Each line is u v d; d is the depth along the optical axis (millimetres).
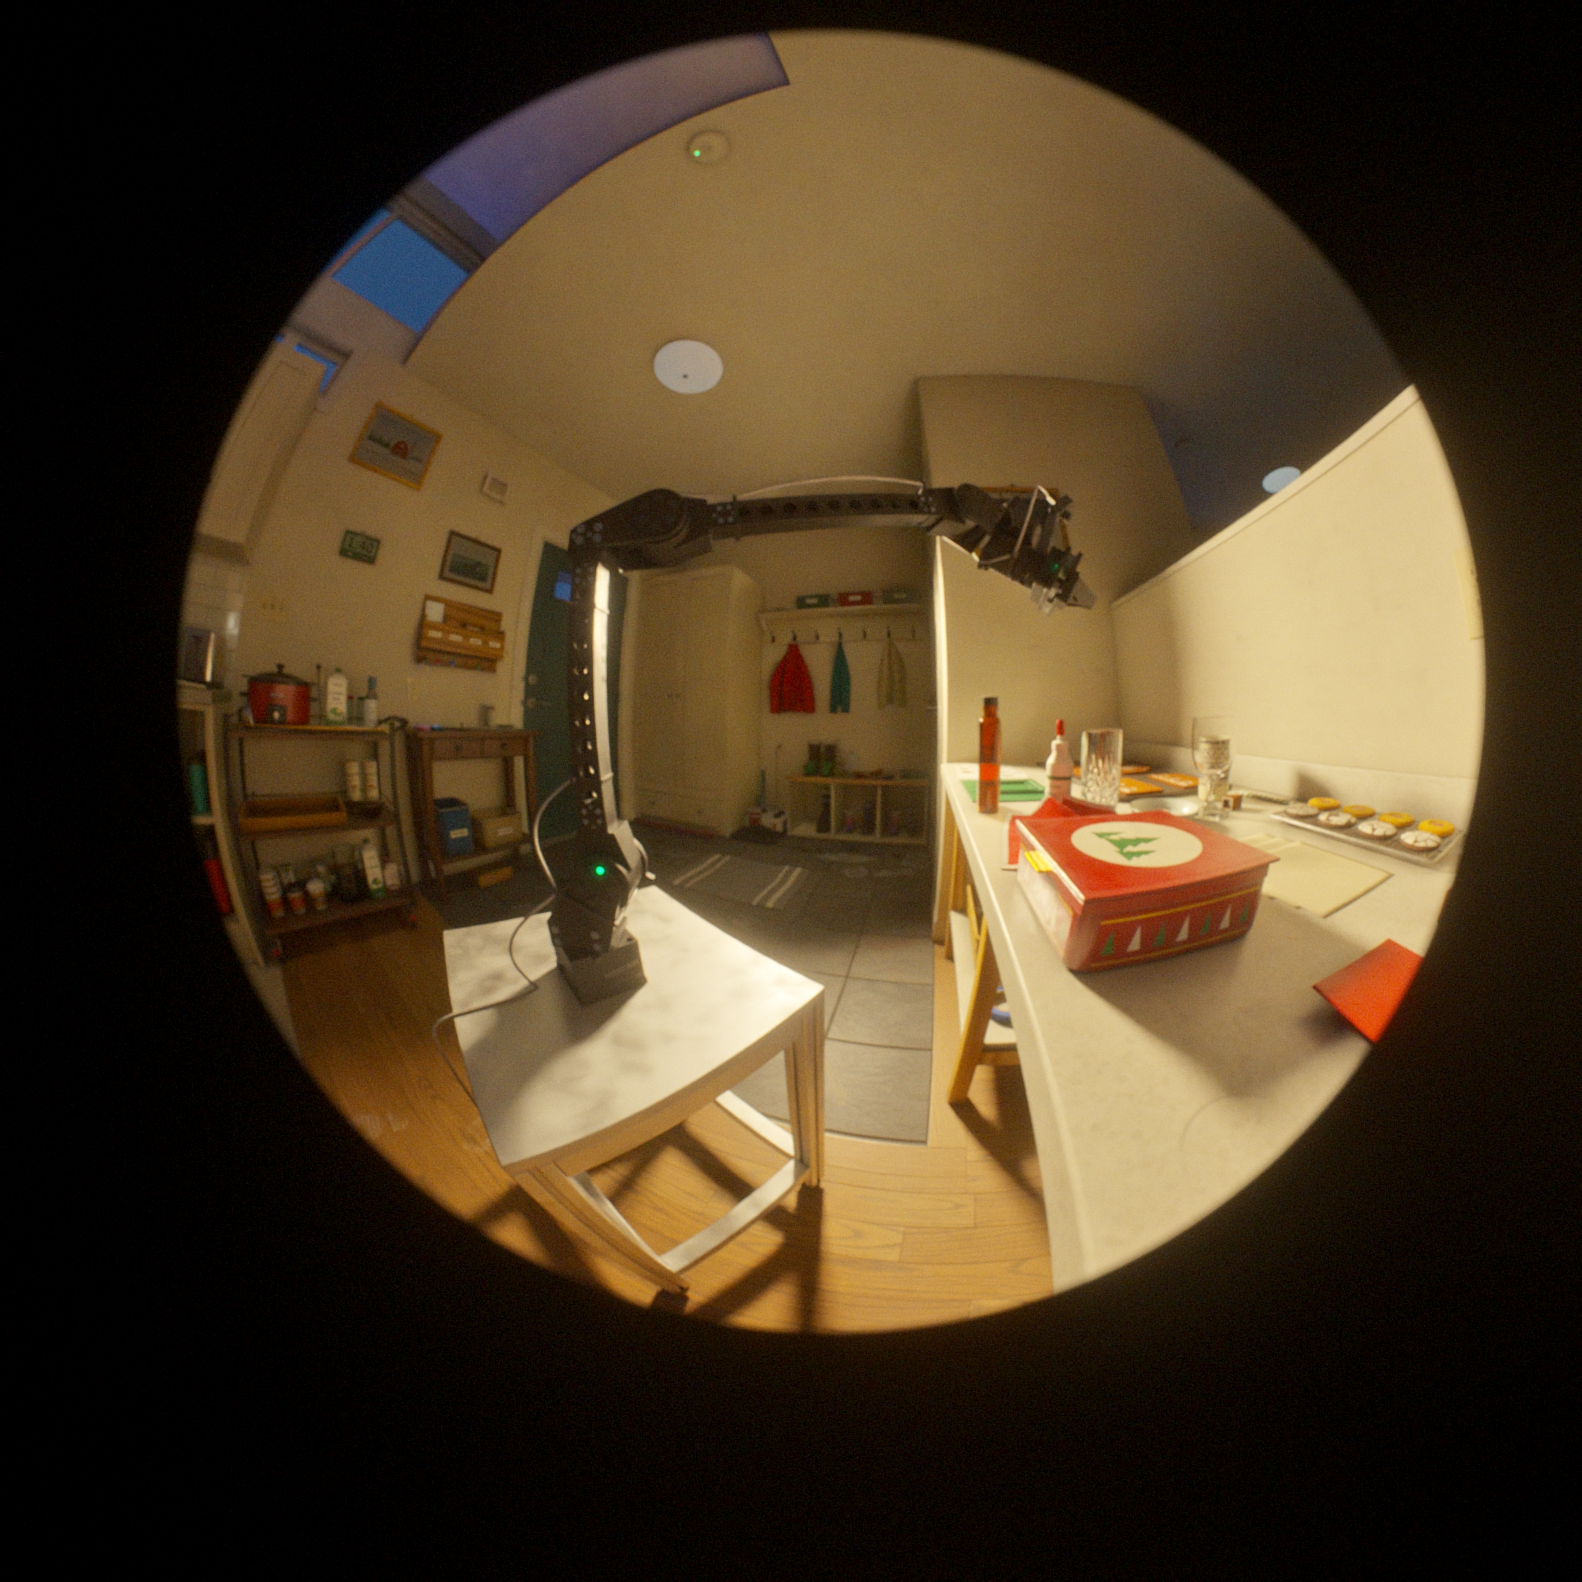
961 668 1319
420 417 869
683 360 1225
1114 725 1153
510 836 1398
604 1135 116
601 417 1574
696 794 2589
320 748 604
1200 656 679
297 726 392
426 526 1097
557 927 276
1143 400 1219
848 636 3003
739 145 332
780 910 1527
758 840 2426
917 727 2838
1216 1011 86
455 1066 292
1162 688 865
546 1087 136
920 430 1868
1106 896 169
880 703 2804
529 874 1456
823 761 2998
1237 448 1206
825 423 1847
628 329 1044
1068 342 1045
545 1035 195
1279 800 334
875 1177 306
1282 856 198
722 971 371
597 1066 182
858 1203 244
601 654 357
